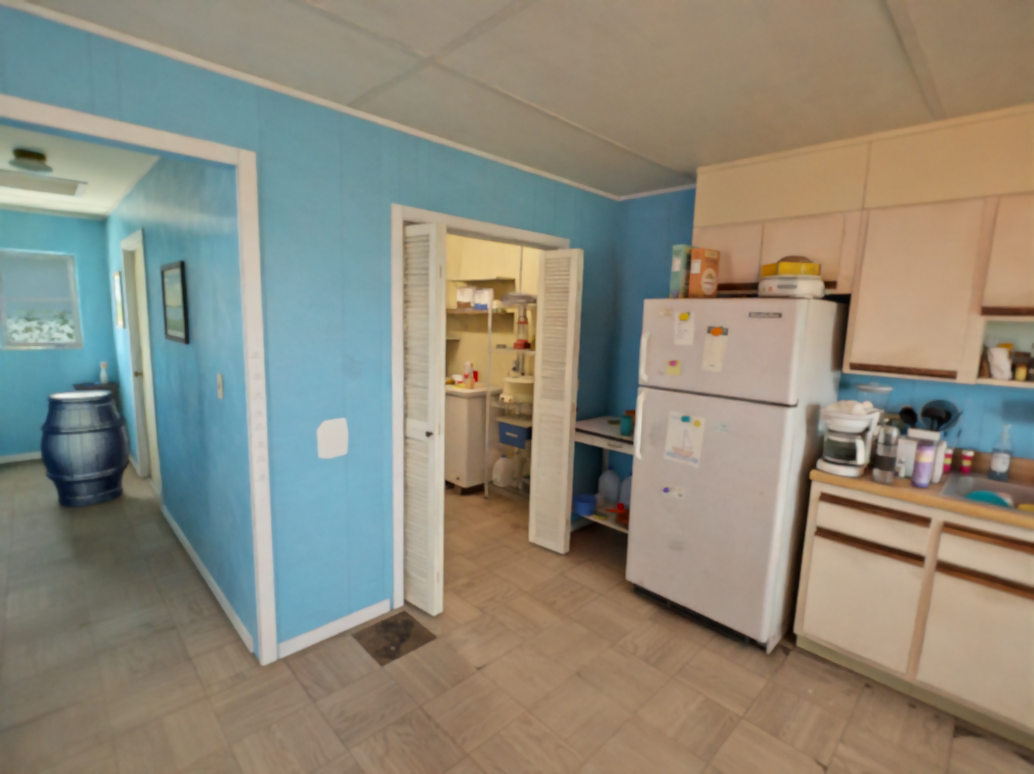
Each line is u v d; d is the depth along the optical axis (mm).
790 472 2218
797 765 1765
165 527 3509
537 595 2807
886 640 2084
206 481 2665
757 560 2261
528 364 4353
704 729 1912
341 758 1738
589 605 2724
